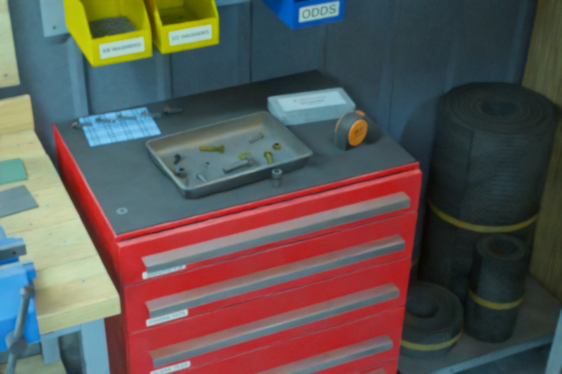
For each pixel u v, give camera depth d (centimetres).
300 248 229.4
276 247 226.7
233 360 242.0
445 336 280.6
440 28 282.6
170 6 241.6
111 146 238.7
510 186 276.0
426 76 290.6
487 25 288.7
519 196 279.1
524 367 305.0
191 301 220.8
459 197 282.0
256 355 244.2
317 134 242.1
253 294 231.9
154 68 253.7
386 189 229.5
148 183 225.1
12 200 219.3
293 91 260.4
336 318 248.1
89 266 200.3
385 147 236.6
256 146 237.3
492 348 288.2
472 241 288.8
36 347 288.8
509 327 287.9
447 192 285.1
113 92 253.0
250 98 257.6
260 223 220.2
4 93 241.4
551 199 305.1
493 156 270.4
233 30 256.5
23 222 213.3
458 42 286.0
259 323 236.5
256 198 219.6
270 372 248.1
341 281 241.1
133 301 218.6
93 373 206.9
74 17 223.3
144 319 222.9
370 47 276.7
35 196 221.5
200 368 239.0
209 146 234.7
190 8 238.6
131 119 247.5
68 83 246.6
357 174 227.1
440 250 297.2
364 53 277.1
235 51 260.3
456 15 281.6
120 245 209.0
